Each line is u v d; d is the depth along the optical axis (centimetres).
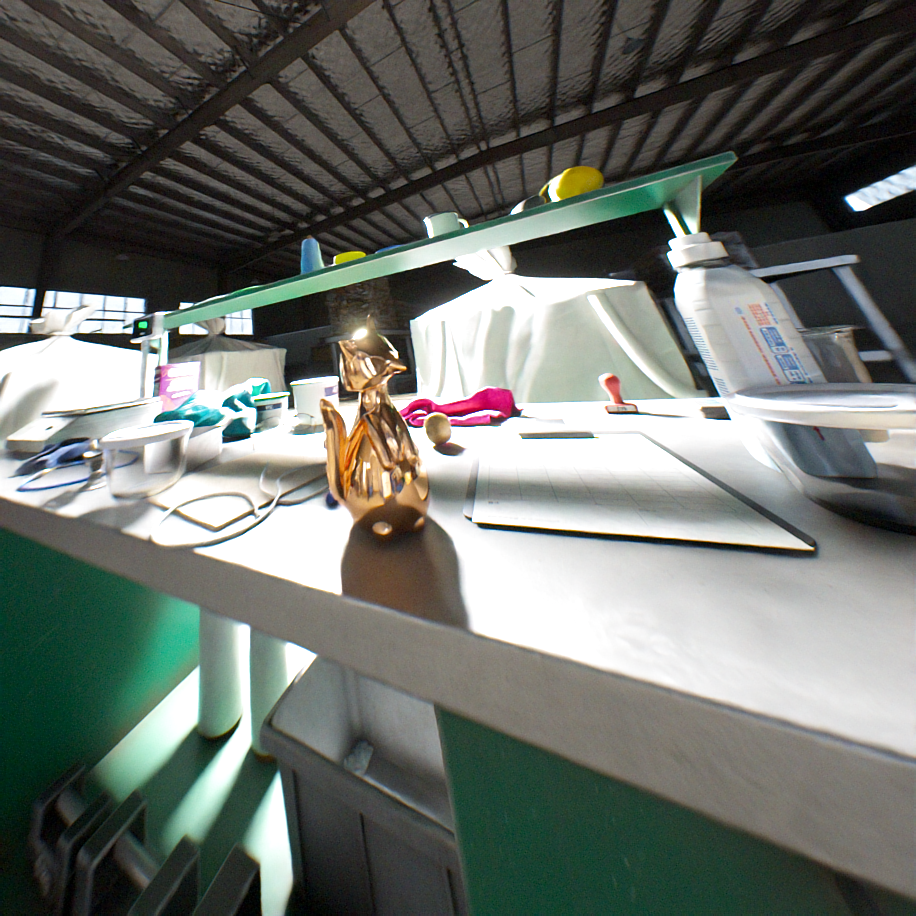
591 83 1129.9
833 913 13.3
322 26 761.8
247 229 1853.5
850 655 14.8
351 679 76.0
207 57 859.8
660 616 18.0
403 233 2306.2
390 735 69.4
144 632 88.1
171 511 39.1
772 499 27.6
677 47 1008.1
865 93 1290.8
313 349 1518.0
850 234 1115.0
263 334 2421.9
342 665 21.6
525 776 18.7
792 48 997.9
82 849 52.6
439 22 841.5
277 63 809.0
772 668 14.7
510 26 899.3
